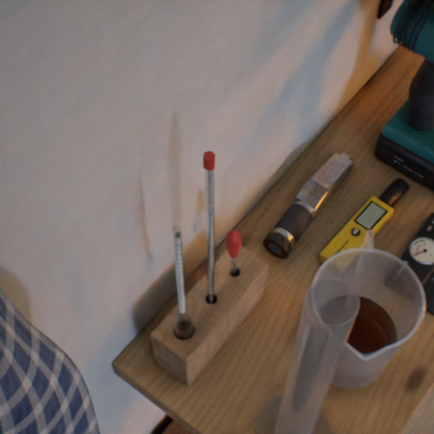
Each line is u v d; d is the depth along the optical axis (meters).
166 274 0.860
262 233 0.958
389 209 0.953
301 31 0.791
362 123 1.046
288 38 0.773
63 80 0.507
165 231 0.789
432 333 0.893
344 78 0.994
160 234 0.783
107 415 0.964
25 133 0.505
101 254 0.697
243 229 0.960
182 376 0.840
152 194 0.715
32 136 0.513
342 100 1.041
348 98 1.058
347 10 0.866
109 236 0.690
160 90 0.619
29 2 0.440
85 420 0.589
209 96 0.699
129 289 0.796
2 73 0.454
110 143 0.601
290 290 0.919
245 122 0.803
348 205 0.980
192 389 0.856
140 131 0.630
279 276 0.928
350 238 0.933
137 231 0.733
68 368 0.559
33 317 0.657
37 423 0.515
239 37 0.683
